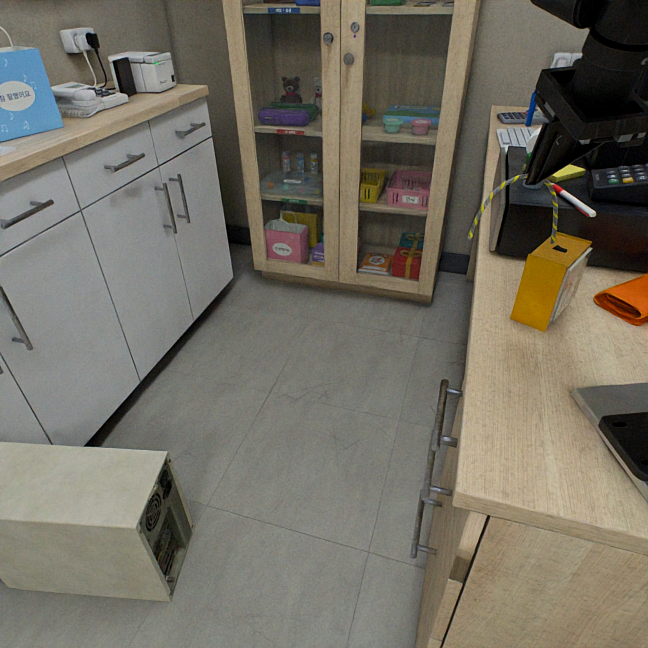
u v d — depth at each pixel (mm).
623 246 751
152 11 1862
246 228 2443
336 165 1732
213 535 1207
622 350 617
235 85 1669
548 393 556
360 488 1312
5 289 1020
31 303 1090
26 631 1035
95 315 1297
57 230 1126
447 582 563
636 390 541
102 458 1014
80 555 973
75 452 1028
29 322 1094
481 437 505
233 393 1617
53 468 995
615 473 467
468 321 1932
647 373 581
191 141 1599
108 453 1025
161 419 1526
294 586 1104
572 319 673
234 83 1666
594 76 436
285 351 1793
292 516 1247
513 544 477
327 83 1575
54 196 1102
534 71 1692
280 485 1323
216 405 1572
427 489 715
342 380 1661
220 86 2059
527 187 816
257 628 1034
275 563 1148
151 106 1364
